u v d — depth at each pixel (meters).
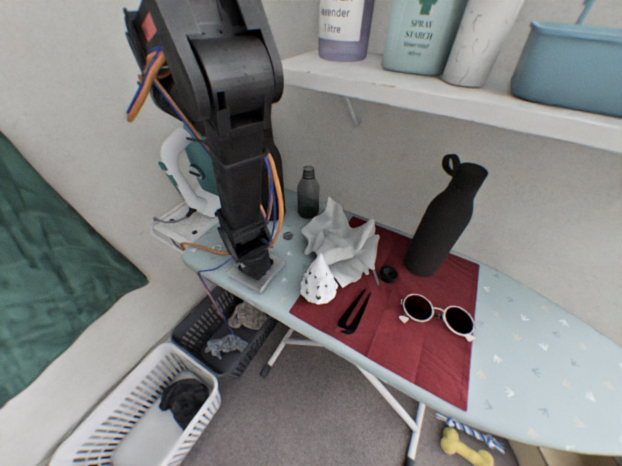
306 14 0.444
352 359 0.407
